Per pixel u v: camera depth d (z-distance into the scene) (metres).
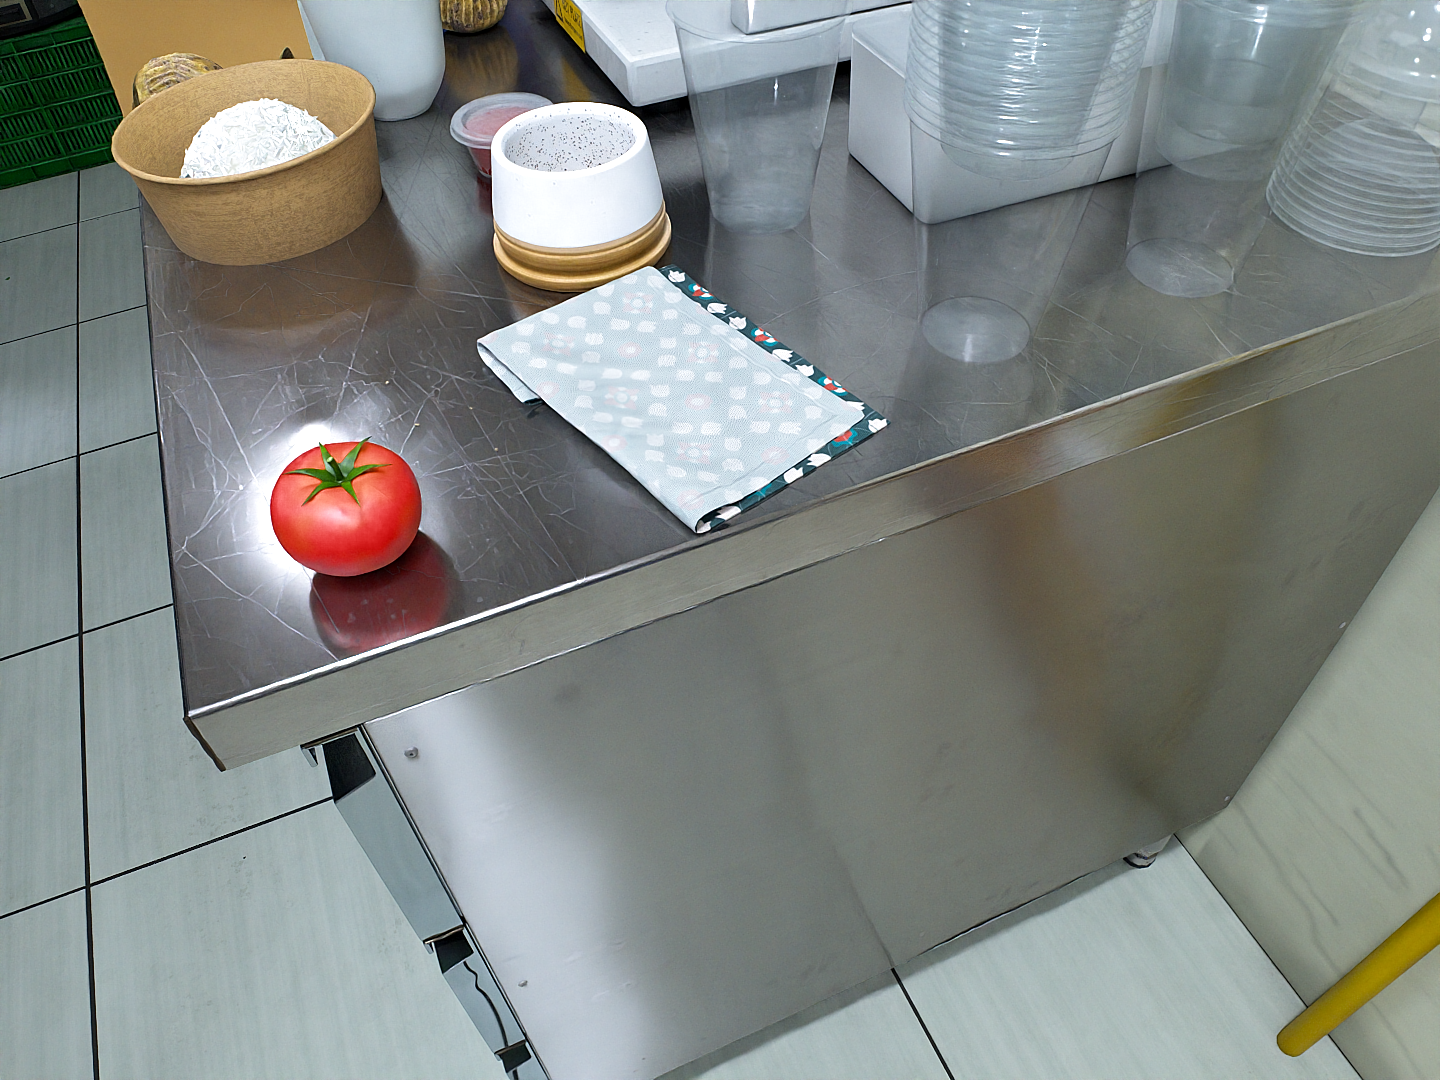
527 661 0.448
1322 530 0.689
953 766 0.705
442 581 0.431
